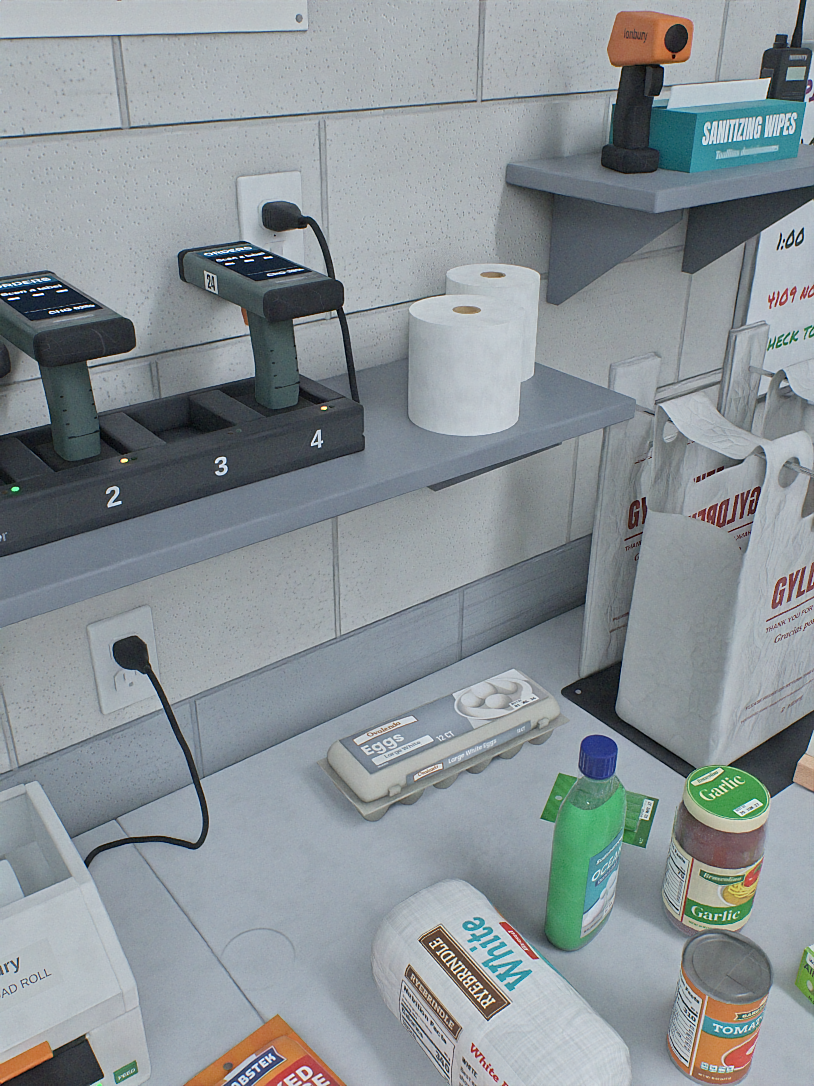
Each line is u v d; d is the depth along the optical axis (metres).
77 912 0.860
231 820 1.179
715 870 0.976
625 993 0.979
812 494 1.325
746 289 1.521
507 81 1.130
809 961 0.961
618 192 1.057
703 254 1.399
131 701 1.131
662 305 1.441
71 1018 0.816
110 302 0.949
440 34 1.055
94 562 0.769
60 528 0.794
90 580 0.759
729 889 0.984
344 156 1.041
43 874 0.982
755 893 1.019
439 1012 0.857
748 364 1.331
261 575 1.182
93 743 1.127
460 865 1.120
